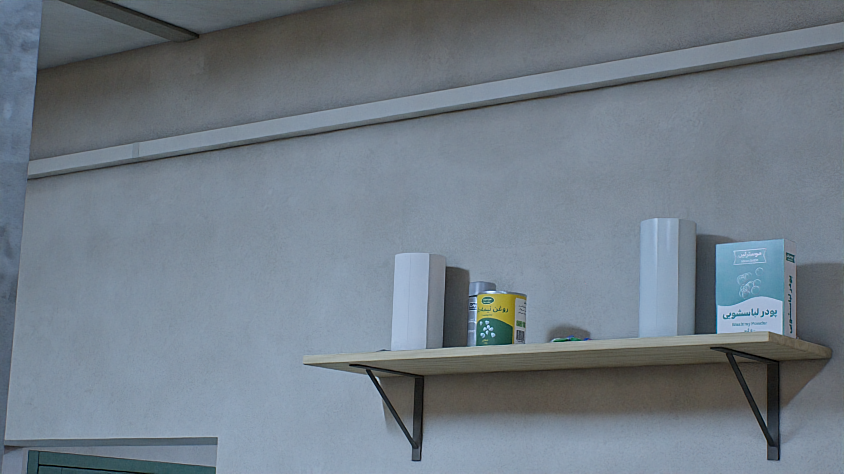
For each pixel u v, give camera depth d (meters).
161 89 4.436
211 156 4.272
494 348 3.295
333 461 3.844
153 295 4.317
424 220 3.801
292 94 4.131
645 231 3.274
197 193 4.281
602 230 3.499
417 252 3.798
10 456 4.879
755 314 3.102
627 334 3.418
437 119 3.829
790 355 3.108
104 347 4.399
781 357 3.143
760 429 3.198
